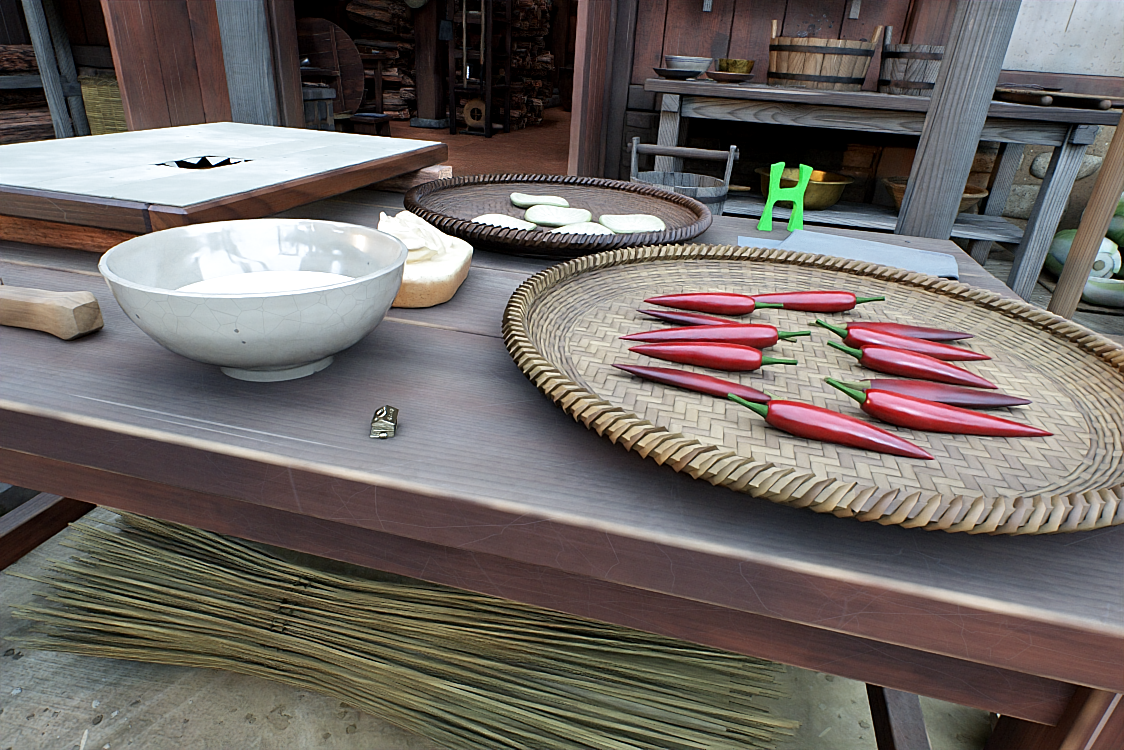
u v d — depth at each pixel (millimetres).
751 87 1959
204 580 666
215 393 372
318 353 365
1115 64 2232
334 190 686
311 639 617
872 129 1969
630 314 503
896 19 2367
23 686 674
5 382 369
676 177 2046
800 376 419
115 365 395
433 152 897
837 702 713
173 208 505
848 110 1964
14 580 800
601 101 2535
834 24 2417
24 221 590
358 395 380
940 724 696
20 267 542
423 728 578
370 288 360
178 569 654
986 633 263
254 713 662
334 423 350
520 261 642
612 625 617
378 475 311
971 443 354
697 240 760
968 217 2308
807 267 599
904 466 330
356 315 362
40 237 592
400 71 5634
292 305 331
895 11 2358
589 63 2028
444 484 307
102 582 652
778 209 2237
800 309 531
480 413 369
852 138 2484
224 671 703
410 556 380
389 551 382
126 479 412
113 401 357
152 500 414
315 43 4576
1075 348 454
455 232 637
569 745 533
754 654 348
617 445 347
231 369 388
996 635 263
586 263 541
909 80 2061
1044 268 2425
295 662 609
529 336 399
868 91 2230
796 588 276
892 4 2352
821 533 291
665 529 287
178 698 672
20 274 527
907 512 257
